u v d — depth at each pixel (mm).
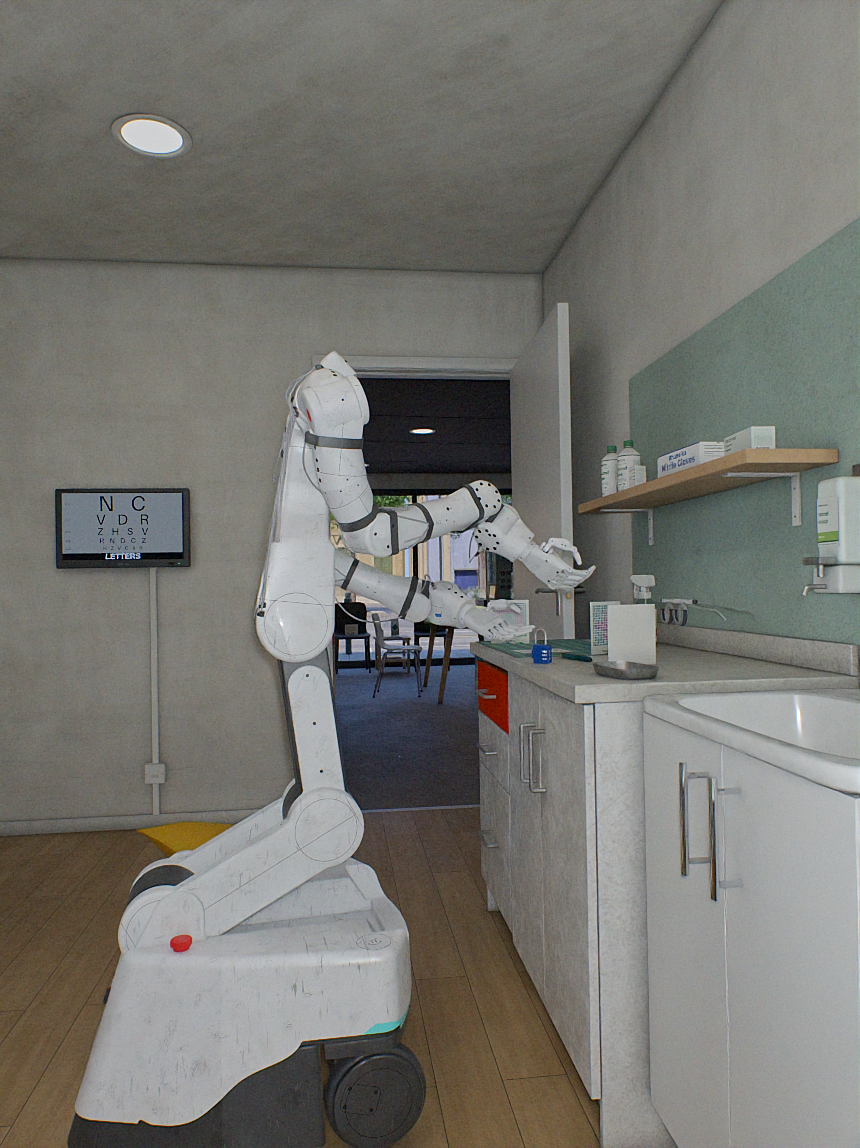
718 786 1143
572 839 1512
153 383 3459
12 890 2739
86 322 3429
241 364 3505
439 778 4222
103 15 1970
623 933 1430
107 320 3440
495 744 2235
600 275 2880
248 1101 1363
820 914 905
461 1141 1467
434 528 1624
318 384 1426
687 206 2172
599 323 2899
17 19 1979
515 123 2463
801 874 941
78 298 3426
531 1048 1756
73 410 3418
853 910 846
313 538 1577
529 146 2594
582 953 1461
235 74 2205
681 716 1234
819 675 1503
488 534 1715
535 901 1806
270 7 1953
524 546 1716
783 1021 984
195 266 3487
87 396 3426
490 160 2676
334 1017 1403
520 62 2175
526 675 1774
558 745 1597
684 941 1264
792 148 1676
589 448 3034
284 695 1624
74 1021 1898
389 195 2904
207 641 3473
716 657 1888
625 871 1432
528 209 3031
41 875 2880
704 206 2073
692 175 2139
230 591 3487
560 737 1582
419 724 5871
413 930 2367
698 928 1214
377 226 3152
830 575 1409
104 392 3434
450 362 3602
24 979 2108
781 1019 988
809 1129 933
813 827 915
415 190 2870
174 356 3471
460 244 3332
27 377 3398
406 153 2623
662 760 1338
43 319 3408
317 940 1476
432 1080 1649
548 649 1805
